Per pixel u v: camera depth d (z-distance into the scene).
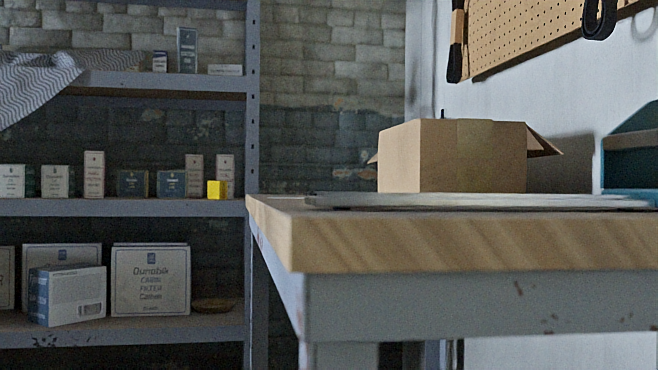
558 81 1.234
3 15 2.092
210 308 1.913
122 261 1.872
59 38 2.125
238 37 2.234
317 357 0.409
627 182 0.623
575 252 0.423
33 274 1.770
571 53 1.187
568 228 0.423
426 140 0.733
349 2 2.301
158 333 1.741
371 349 0.415
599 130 1.094
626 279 0.441
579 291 0.435
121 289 1.872
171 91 2.007
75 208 1.701
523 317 0.428
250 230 1.783
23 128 2.105
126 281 1.874
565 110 1.206
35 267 1.808
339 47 2.296
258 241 1.065
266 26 2.250
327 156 2.289
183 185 1.880
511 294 0.426
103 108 2.151
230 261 2.227
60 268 1.792
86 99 2.124
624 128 0.622
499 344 1.493
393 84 2.331
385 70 2.326
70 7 2.130
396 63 2.339
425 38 2.096
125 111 2.162
